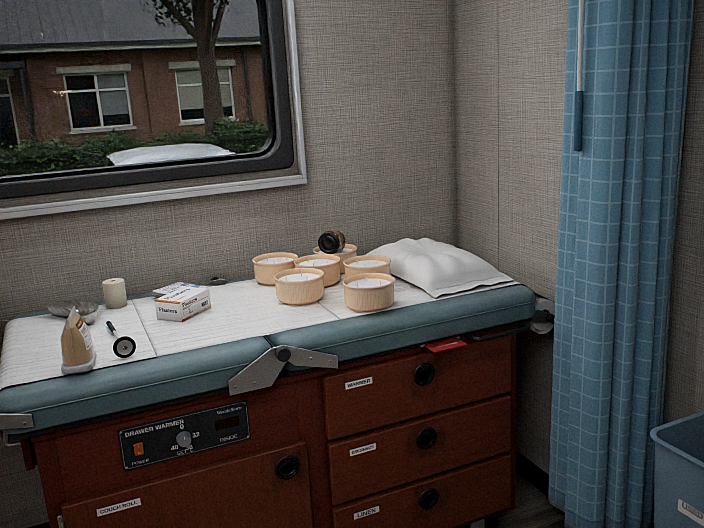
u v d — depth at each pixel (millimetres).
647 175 1622
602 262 1663
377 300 1797
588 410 1776
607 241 1647
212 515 1684
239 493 1702
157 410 1586
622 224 1651
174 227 2175
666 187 1647
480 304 1863
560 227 1805
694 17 1656
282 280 1940
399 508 1915
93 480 1566
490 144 2327
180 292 1891
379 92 2358
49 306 1905
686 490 1546
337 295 1971
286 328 1731
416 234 2538
